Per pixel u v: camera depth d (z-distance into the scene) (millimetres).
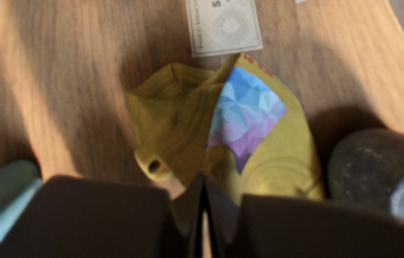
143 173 177
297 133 159
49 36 225
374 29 183
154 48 208
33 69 218
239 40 198
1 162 194
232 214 56
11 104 210
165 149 141
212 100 168
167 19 214
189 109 164
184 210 58
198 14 210
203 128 155
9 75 219
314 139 166
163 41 209
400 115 163
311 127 169
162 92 184
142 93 195
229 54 197
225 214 56
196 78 193
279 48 192
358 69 176
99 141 190
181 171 120
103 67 209
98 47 215
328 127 167
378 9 187
